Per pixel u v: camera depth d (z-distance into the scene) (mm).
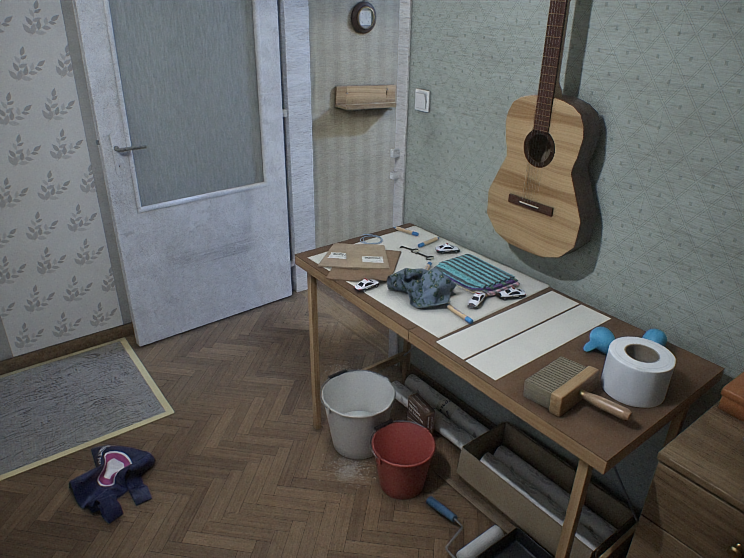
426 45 2136
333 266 2009
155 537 1936
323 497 2111
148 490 2091
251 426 2450
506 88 1895
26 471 2184
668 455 1271
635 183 1621
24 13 2279
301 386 2705
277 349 2979
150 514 2022
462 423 2409
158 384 2696
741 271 1449
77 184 2646
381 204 3849
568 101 1611
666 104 1492
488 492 2046
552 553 1849
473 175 2119
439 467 2256
